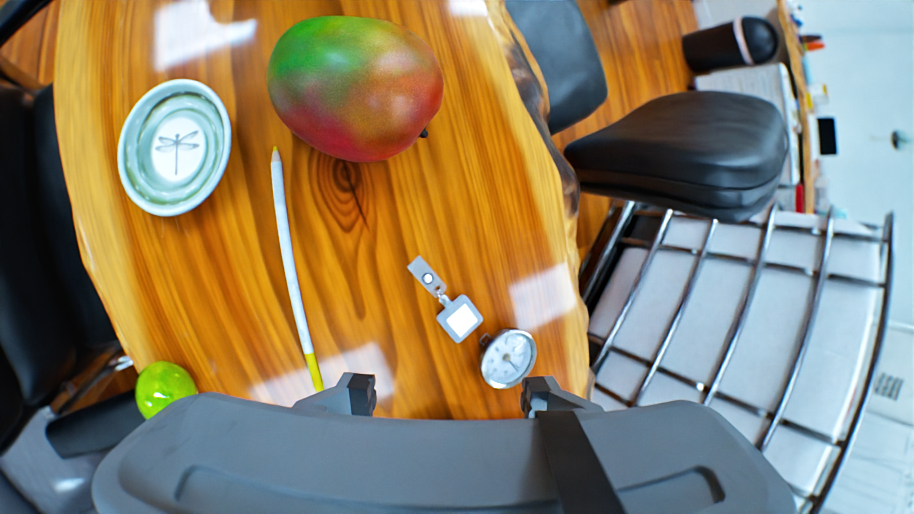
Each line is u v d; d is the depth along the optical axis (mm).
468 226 300
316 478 65
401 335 283
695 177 351
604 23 1336
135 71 139
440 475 74
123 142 134
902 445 747
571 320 381
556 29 679
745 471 63
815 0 1011
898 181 947
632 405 907
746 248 894
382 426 92
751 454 70
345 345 260
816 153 1346
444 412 315
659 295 1083
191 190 176
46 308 189
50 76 315
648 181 408
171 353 185
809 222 741
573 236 369
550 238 348
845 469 977
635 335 1075
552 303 362
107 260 150
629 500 66
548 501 66
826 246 638
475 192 298
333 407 119
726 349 774
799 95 1201
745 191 333
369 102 168
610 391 1007
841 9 879
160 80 154
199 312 197
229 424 76
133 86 141
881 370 1130
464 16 266
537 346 361
